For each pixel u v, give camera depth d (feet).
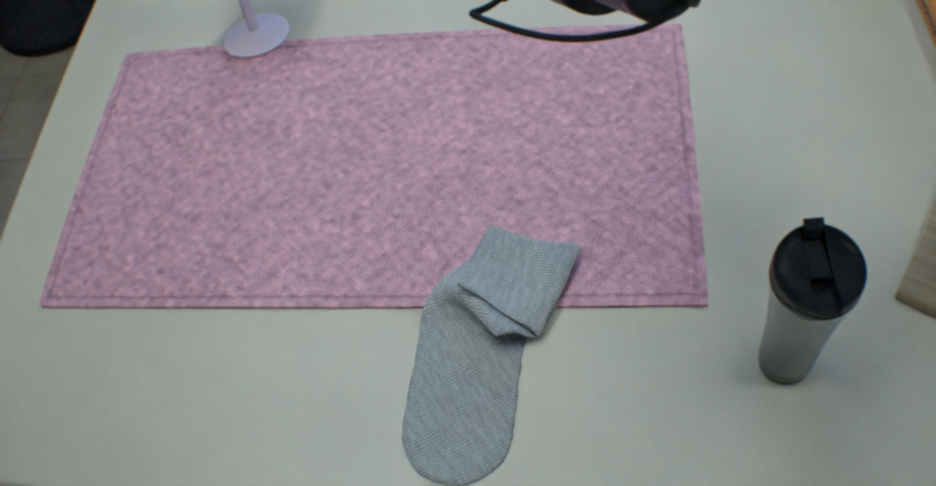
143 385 2.560
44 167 3.078
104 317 2.703
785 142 2.737
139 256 2.792
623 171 2.734
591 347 2.457
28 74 7.882
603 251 2.595
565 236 2.637
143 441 2.464
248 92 3.109
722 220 2.617
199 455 2.423
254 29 3.221
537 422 2.362
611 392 2.381
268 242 2.756
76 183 3.014
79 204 2.942
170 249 2.790
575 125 2.850
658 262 2.554
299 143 2.952
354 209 2.781
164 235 2.823
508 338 2.489
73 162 3.070
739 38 2.988
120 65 3.305
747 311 2.453
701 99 2.865
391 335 2.551
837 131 2.736
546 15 3.146
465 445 2.340
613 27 3.059
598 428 2.332
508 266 2.580
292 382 2.510
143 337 2.647
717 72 2.918
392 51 3.123
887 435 2.212
